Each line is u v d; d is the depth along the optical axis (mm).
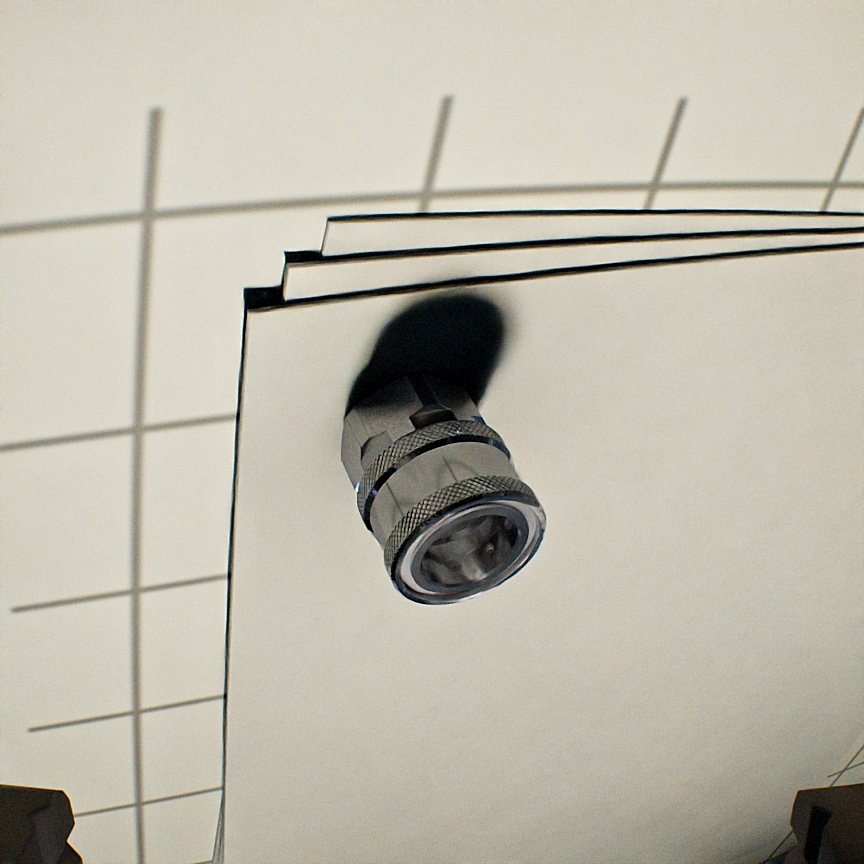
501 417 264
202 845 365
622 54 211
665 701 404
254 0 177
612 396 273
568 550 312
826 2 218
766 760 494
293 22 183
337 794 362
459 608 312
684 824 512
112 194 193
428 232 223
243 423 236
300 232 214
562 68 209
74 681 281
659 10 207
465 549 243
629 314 256
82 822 330
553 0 197
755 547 351
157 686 295
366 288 225
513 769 396
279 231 212
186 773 330
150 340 218
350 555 278
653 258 249
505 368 253
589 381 267
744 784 505
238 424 242
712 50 218
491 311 240
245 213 206
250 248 212
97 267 202
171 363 224
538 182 226
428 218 221
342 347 231
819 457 329
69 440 227
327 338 228
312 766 343
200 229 205
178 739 316
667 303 258
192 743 320
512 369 254
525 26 199
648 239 245
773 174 248
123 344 216
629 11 205
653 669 382
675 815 497
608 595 336
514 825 434
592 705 383
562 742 395
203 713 311
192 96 186
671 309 260
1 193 184
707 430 298
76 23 168
